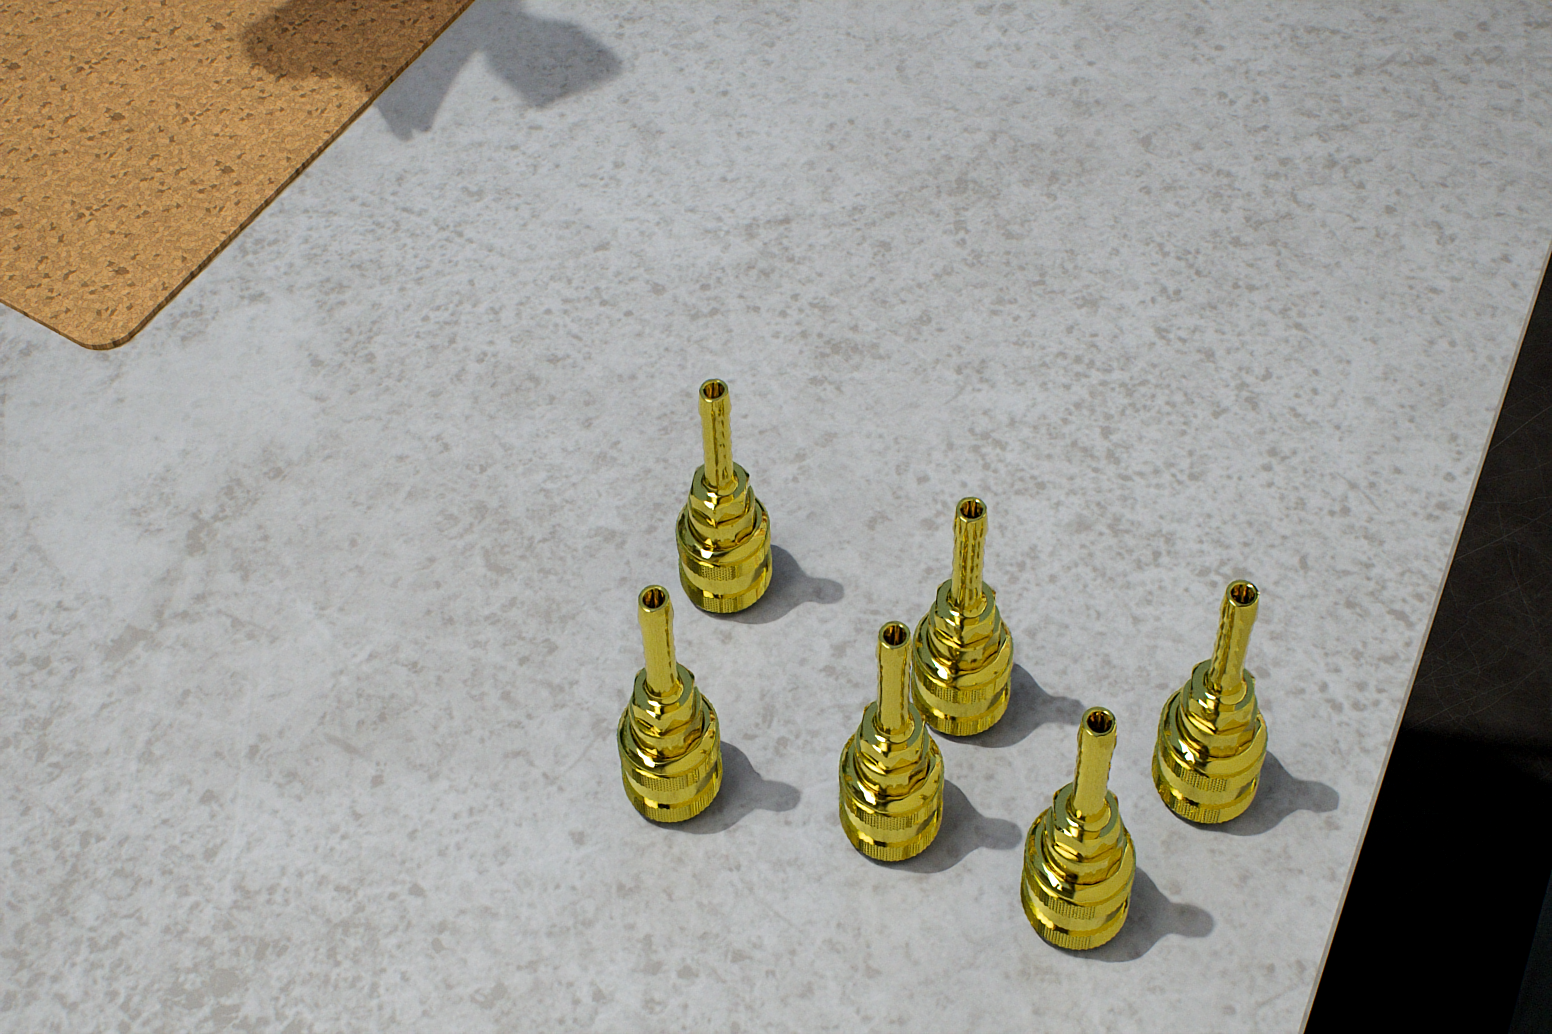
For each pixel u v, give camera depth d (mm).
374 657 619
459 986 546
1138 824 566
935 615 565
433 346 705
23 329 721
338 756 596
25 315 725
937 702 579
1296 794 570
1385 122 752
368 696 610
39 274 736
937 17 809
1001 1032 528
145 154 776
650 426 675
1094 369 680
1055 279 709
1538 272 697
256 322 717
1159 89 772
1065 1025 529
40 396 699
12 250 745
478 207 751
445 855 572
